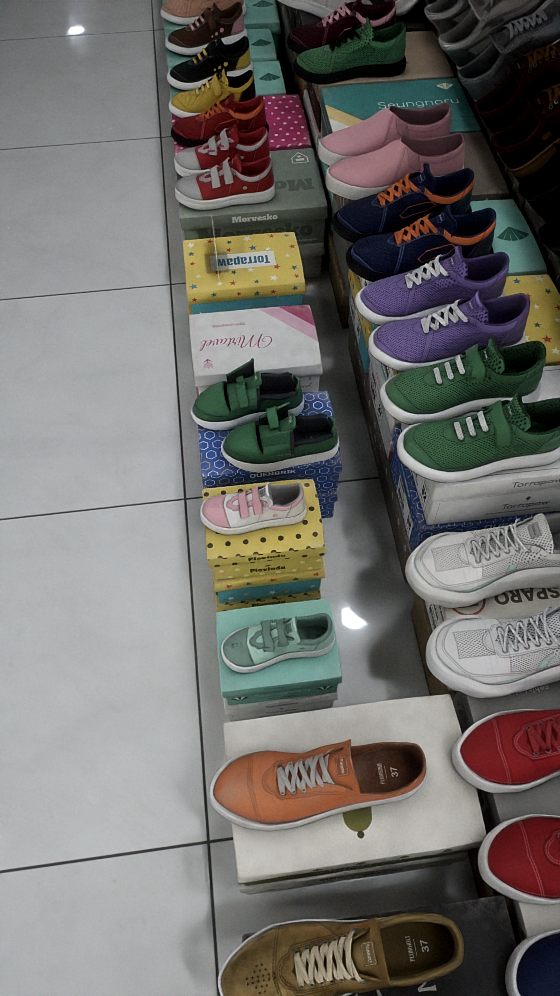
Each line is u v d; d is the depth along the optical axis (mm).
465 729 1038
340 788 858
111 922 1047
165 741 1183
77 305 1724
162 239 1851
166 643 1272
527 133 1415
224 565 1117
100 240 1849
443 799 931
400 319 1202
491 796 938
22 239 1852
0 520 1407
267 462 1223
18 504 1426
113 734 1189
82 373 1609
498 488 1069
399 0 1737
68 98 2201
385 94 1599
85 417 1542
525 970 792
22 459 1484
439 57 1683
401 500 1271
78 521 1405
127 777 1153
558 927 853
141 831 1111
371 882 1074
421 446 1028
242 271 1513
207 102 1759
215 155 1630
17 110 2167
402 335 1142
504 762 904
